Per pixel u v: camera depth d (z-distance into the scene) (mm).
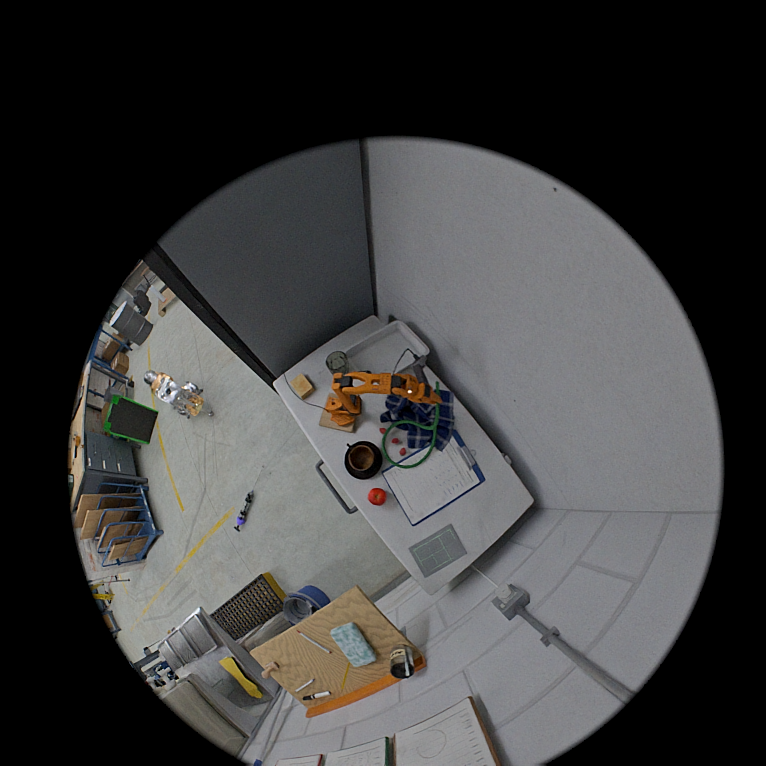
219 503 1592
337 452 803
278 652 576
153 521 1538
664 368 193
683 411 189
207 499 1593
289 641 585
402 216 413
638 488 380
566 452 595
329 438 809
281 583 1523
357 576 1548
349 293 779
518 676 320
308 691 554
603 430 418
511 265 338
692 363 132
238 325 565
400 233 481
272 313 627
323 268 591
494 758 150
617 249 135
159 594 1424
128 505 1326
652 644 142
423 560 755
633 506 417
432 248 459
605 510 541
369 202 423
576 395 441
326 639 592
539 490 868
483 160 148
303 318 749
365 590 1535
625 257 134
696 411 160
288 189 257
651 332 181
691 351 124
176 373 1762
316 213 375
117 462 1192
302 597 1267
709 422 137
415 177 265
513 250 303
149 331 1852
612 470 448
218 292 410
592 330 295
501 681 337
